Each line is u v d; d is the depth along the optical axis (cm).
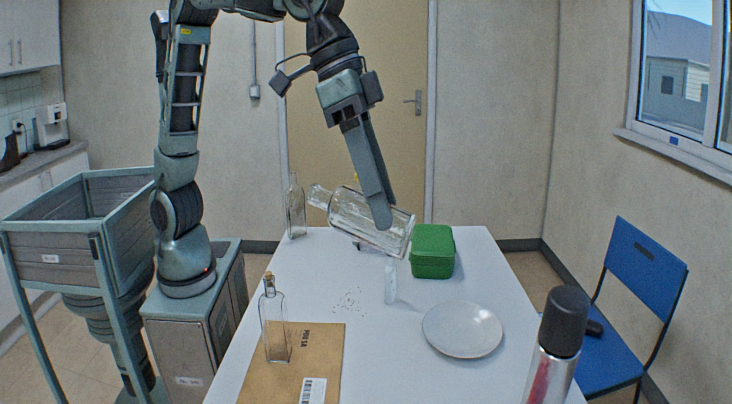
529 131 253.8
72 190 96.6
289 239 126.4
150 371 102.1
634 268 108.6
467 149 257.1
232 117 249.0
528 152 257.9
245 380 66.2
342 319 87.1
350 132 43.3
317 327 83.3
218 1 49.6
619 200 170.9
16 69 157.0
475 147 256.7
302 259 113.8
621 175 169.0
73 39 226.3
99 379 138.7
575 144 220.7
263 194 264.2
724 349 88.3
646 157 146.9
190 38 65.8
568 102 228.1
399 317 88.0
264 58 238.8
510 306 90.2
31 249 62.9
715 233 100.1
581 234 212.6
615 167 174.8
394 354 76.0
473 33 236.1
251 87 239.7
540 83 244.7
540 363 47.4
